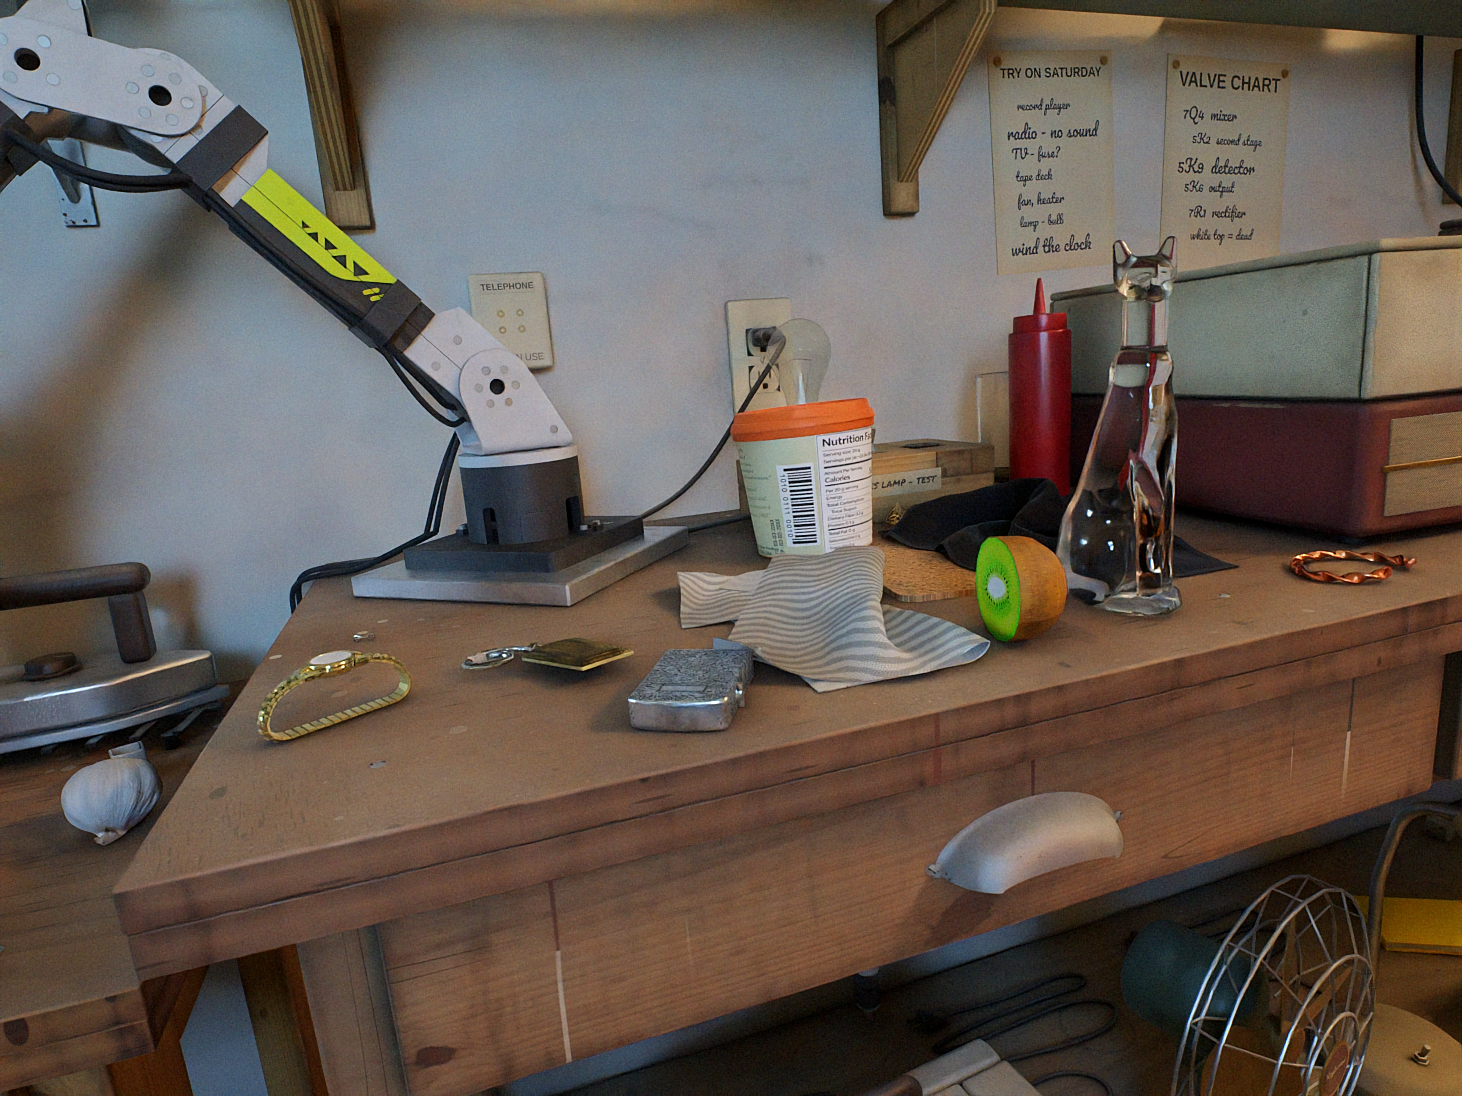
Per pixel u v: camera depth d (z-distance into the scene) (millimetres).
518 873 316
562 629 522
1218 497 653
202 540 767
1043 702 379
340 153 703
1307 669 431
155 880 277
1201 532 640
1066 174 977
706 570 645
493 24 767
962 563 582
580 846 322
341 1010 344
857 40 875
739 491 847
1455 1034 951
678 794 330
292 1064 778
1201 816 457
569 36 789
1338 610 443
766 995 388
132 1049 379
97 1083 414
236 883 284
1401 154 1134
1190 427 671
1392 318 522
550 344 811
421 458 814
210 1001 841
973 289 967
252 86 718
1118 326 735
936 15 791
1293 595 474
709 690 364
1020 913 428
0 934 421
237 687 768
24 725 616
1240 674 417
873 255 922
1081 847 401
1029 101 947
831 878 388
